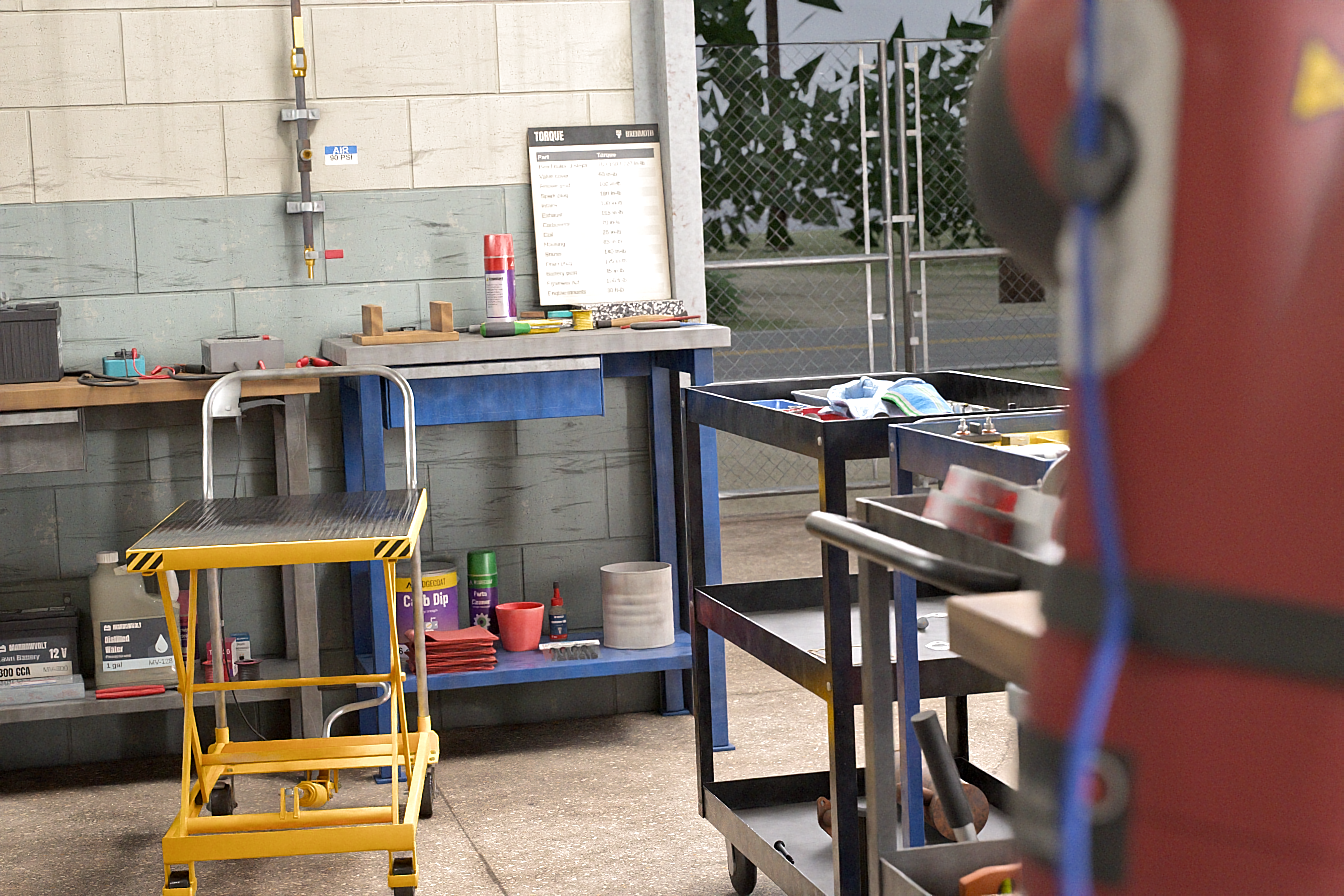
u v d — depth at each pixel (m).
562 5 5.359
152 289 5.199
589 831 4.475
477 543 5.413
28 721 4.871
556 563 5.460
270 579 5.310
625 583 5.216
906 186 8.942
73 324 5.166
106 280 5.175
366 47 5.265
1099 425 0.624
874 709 2.267
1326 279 0.614
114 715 5.254
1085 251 0.625
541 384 4.945
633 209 5.400
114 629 4.984
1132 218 0.631
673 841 4.377
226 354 4.960
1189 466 0.622
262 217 5.242
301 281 5.273
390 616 4.037
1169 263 0.624
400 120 5.295
